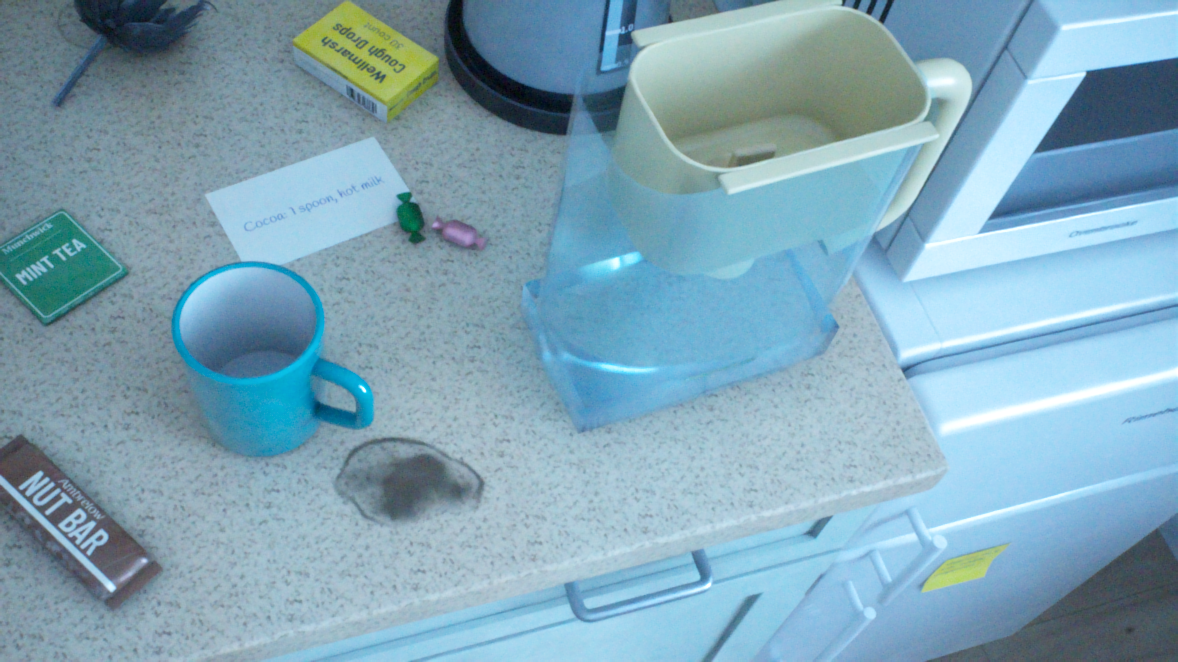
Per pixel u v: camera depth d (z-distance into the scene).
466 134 0.880
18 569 0.665
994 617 1.510
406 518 0.714
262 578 0.682
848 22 0.657
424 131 0.876
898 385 0.816
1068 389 0.877
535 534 0.720
